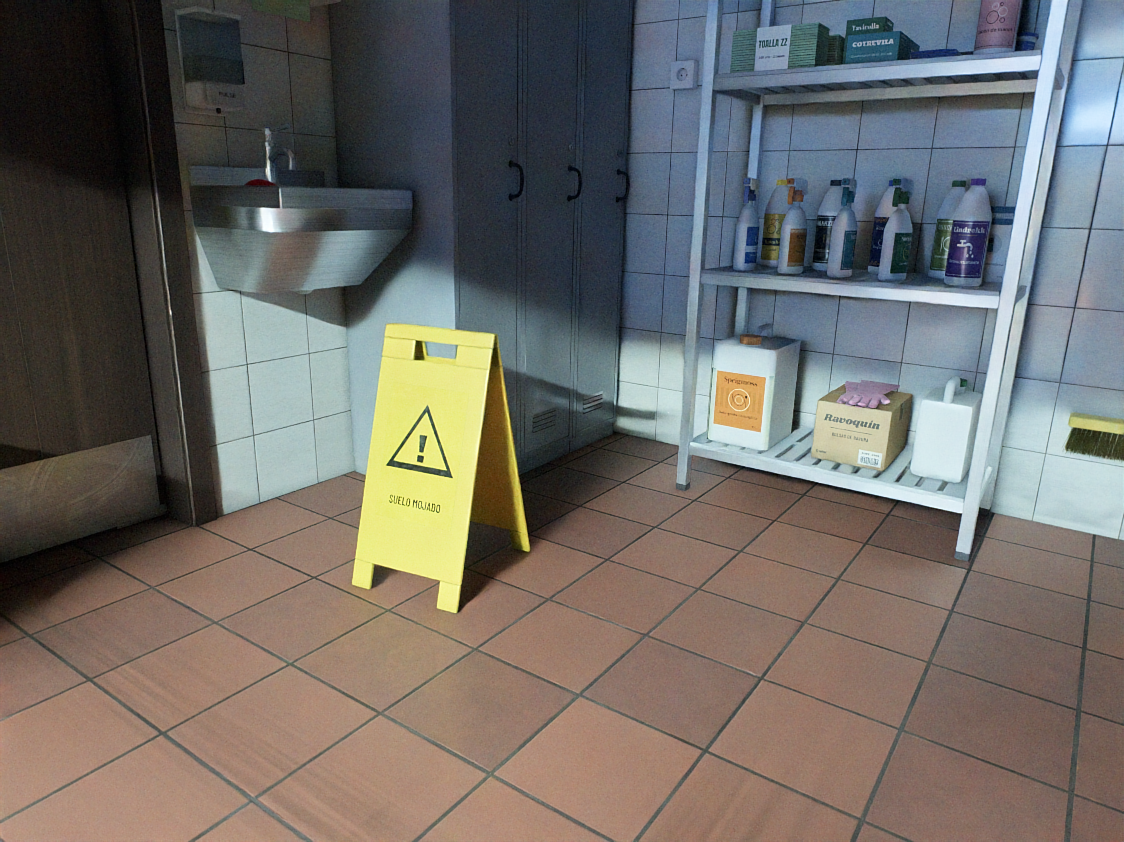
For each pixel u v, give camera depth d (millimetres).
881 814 1138
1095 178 1966
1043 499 2187
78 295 1835
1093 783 1208
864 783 1198
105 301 1887
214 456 2083
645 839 1084
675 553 1964
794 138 2366
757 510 2249
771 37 2005
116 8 1749
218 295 2013
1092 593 1805
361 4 2056
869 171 2265
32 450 1812
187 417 1987
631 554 1953
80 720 1302
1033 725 1340
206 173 1915
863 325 2366
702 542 2031
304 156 2151
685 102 2539
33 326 1769
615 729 1308
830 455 2187
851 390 2286
